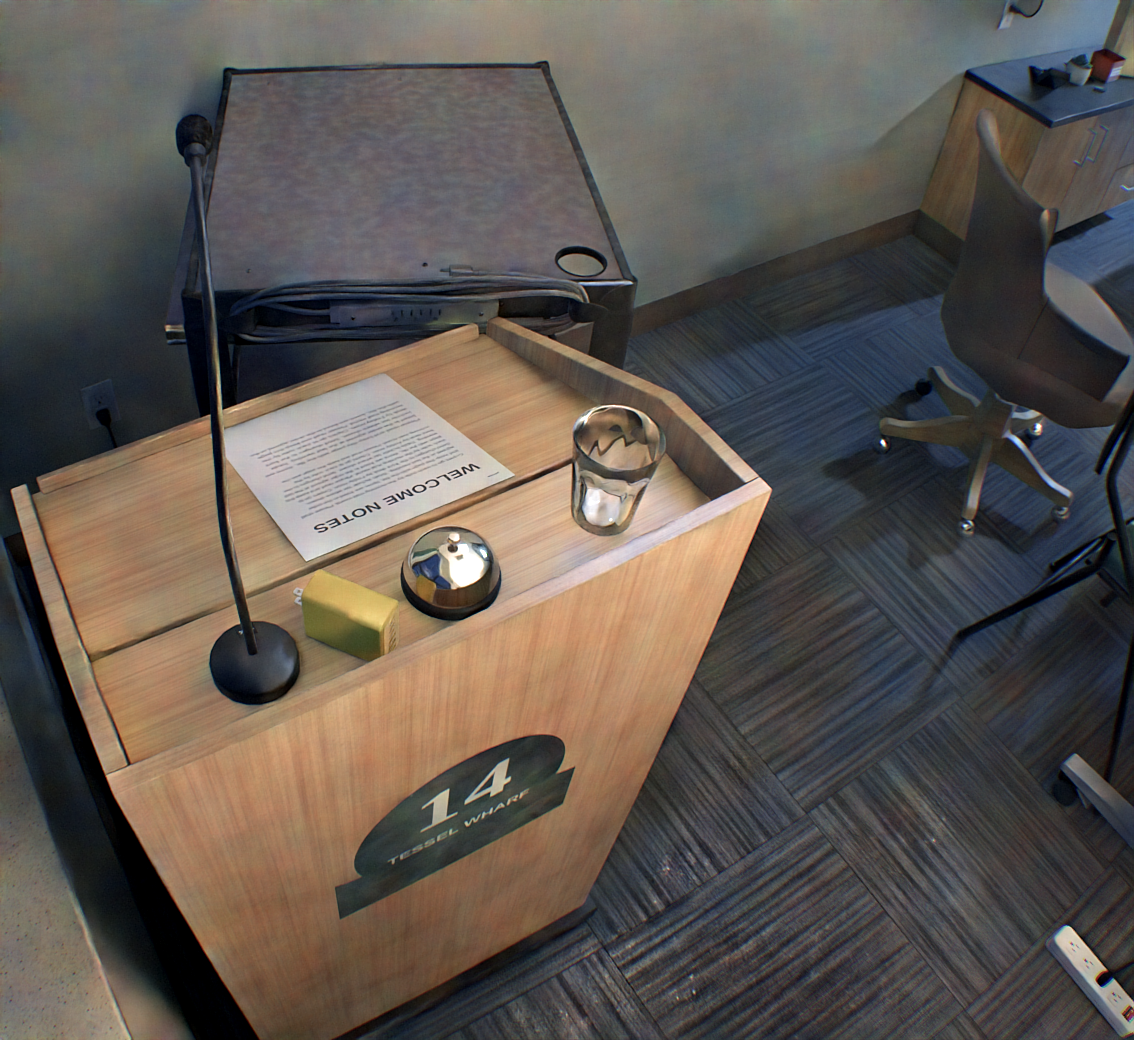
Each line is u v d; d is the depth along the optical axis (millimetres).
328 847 892
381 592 839
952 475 2461
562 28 1991
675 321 2874
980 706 1975
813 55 2424
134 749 729
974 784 1844
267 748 707
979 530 2328
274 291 1184
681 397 2646
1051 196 2961
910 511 2372
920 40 2604
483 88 1615
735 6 2179
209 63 1668
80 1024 739
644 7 2055
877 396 2670
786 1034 1516
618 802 1289
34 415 1973
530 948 1610
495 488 927
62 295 1826
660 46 2154
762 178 2659
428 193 1375
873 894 1693
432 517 904
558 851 1309
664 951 1636
